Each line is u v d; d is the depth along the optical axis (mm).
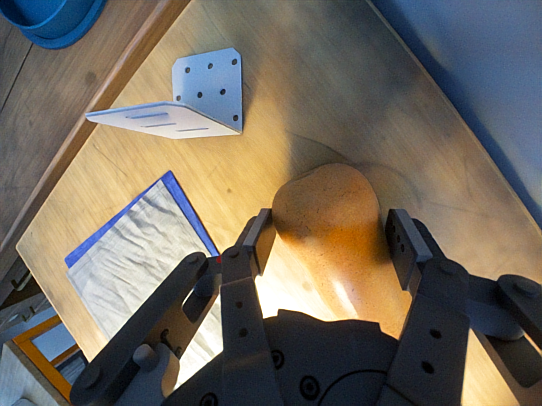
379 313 97
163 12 178
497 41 84
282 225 102
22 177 267
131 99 173
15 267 442
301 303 160
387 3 122
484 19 83
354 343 52
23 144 255
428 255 73
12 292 646
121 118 98
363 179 96
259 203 156
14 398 552
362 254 93
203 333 190
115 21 188
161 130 129
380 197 133
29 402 516
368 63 122
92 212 209
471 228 121
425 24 109
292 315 63
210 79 149
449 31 100
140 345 60
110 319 226
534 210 122
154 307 71
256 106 145
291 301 162
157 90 165
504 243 117
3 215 296
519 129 100
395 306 98
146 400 53
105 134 188
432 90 115
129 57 194
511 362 55
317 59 129
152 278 197
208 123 114
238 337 53
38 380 491
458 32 96
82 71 208
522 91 87
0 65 245
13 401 558
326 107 133
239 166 156
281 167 147
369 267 94
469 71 104
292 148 143
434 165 121
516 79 87
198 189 169
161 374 58
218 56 144
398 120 123
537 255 113
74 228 222
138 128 122
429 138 120
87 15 191
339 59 126
